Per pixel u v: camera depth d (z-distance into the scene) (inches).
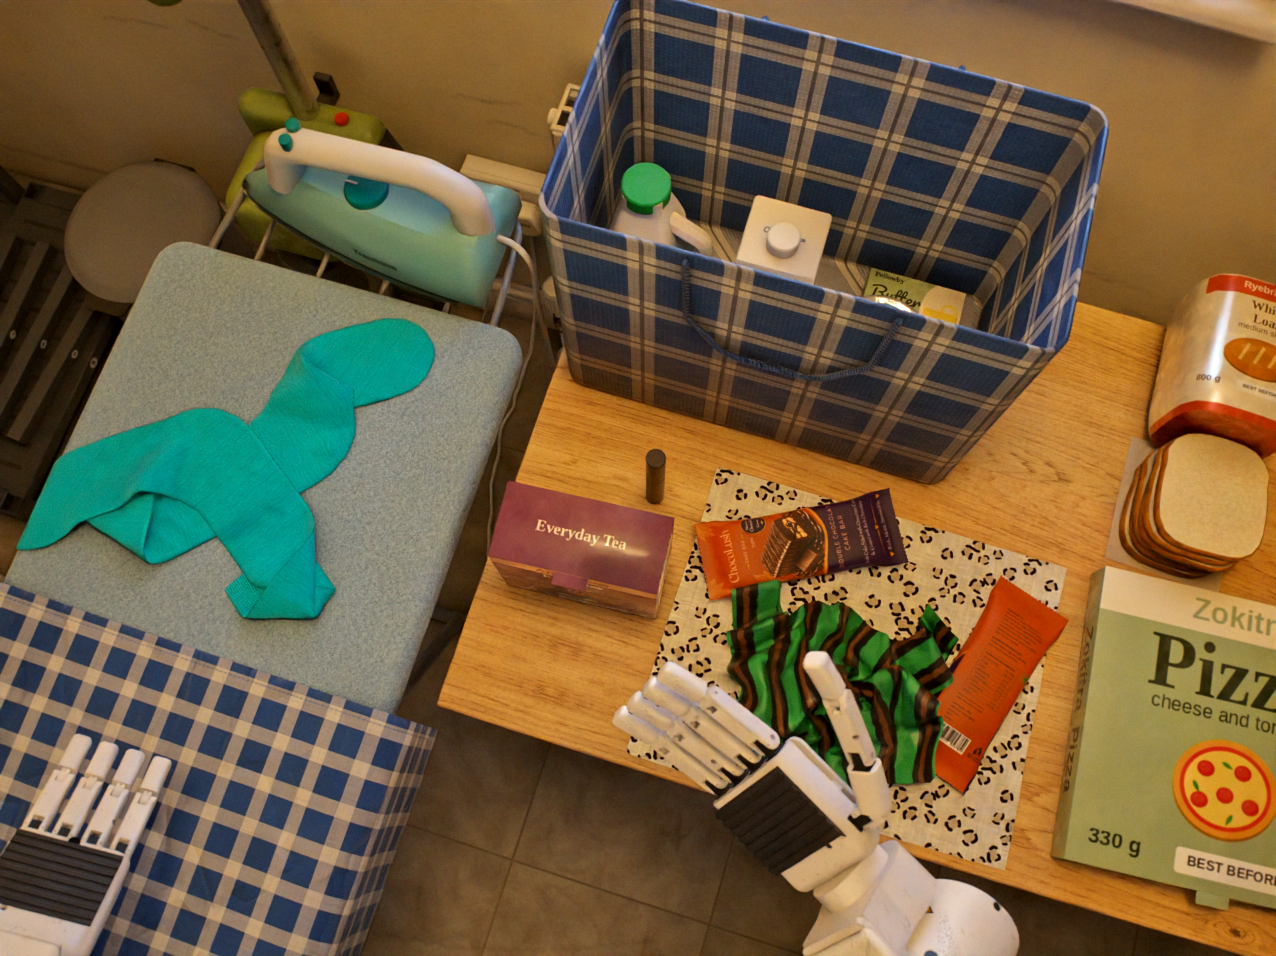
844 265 44.02
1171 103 38.92
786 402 37.93
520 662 39.85
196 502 36.77
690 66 35.30
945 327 29.38
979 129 33.77
